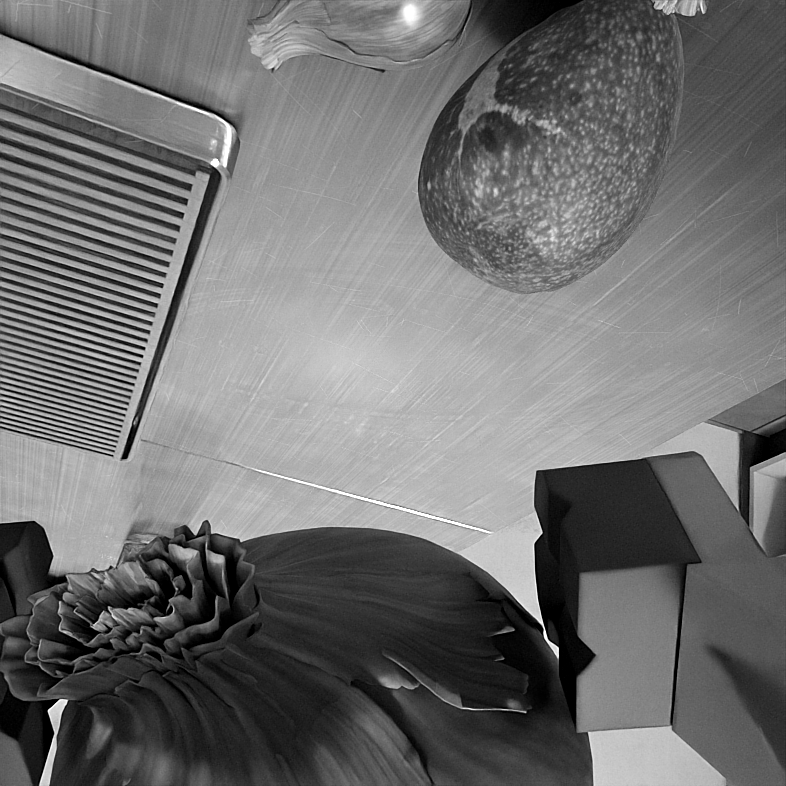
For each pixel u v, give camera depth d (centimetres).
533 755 8.4
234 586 7.0
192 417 69.7
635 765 223.0
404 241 45.5
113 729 7.3
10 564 8.5
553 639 9.5
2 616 8.1
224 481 81.4
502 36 33.6
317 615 7.3
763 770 7.8
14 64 36.9
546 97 29.0
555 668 9.5
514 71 29.7
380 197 42.8
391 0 27.2
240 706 7.0
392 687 7.5
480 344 53.3
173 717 7.0
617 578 7.8
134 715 6.9
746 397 53.9
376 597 8.0
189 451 76.2
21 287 50.2
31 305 52.3
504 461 67.8
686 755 227.9
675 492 8.5
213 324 56.2
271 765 7.2
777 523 253.6
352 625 7.5
